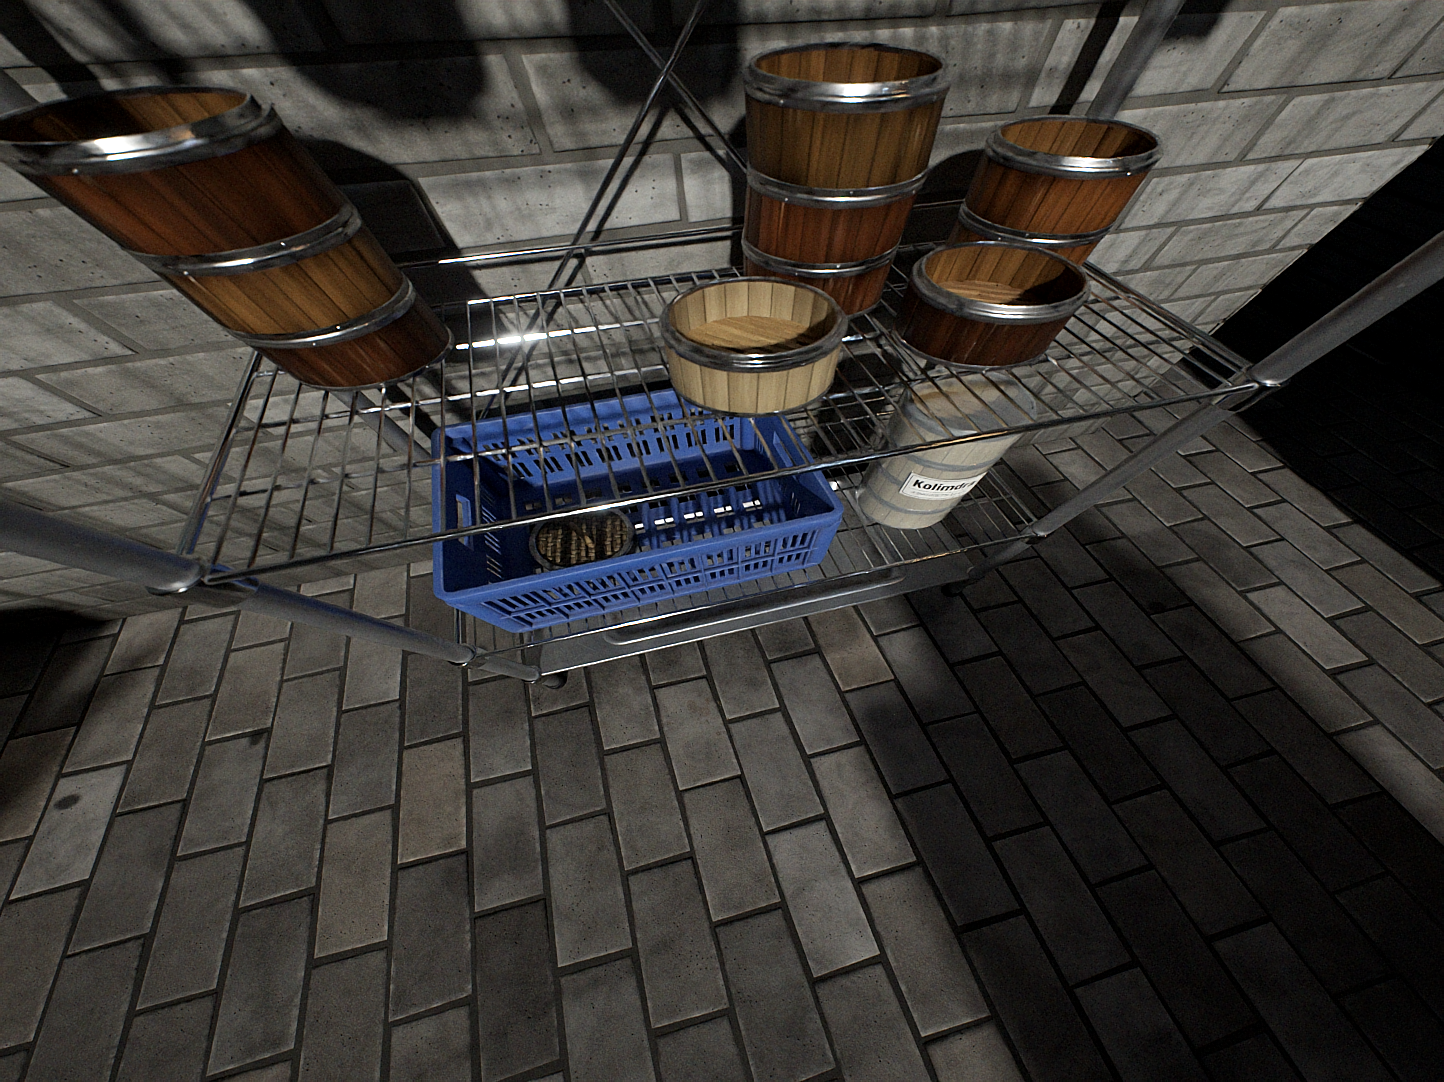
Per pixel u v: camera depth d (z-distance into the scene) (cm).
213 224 25.7
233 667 87.1
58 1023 60.4
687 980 62.3
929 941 64.4
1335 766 76.4
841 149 29.6
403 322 35.5
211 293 29.0
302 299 30.3
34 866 70.0
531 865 69.7
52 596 80.8
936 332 36.7
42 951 64.5
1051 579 96.6
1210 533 102.8
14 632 88.0
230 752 78.8
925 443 33.7
